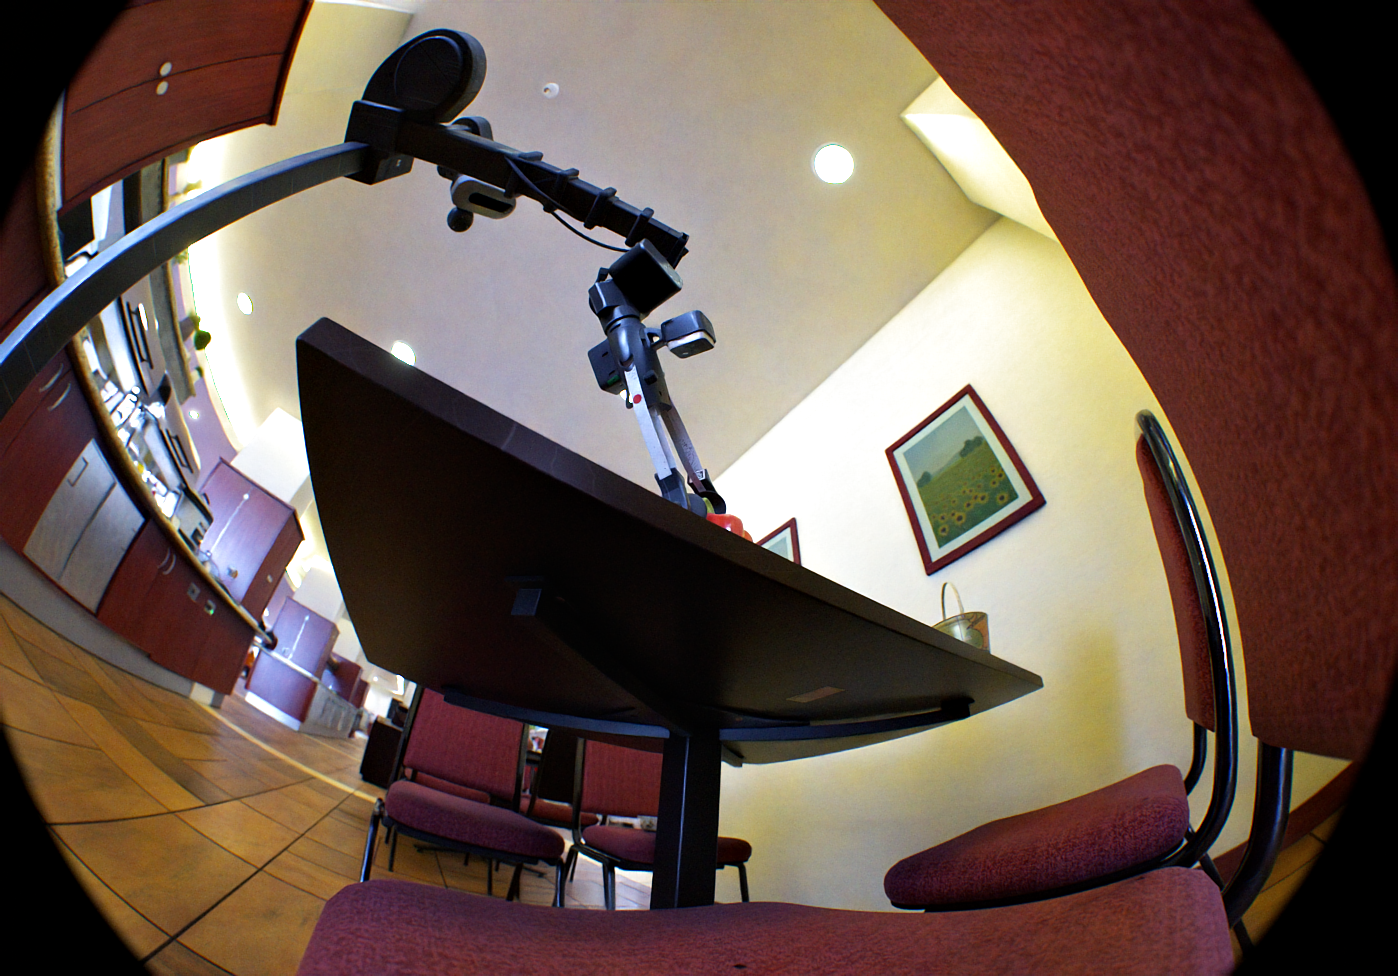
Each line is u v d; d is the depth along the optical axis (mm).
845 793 1125
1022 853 223
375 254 1908
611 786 1147
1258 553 53
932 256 1833
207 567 1325
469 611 378
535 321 2298
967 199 1563
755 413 2707
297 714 3491
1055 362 1134
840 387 2312
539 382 2617
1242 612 69
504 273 2072
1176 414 129
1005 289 1449
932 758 958
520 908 157
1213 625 155
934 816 831
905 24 116
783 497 2329
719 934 151
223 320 2050
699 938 144
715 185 1719
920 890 278
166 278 690
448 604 374
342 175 307
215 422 2720
